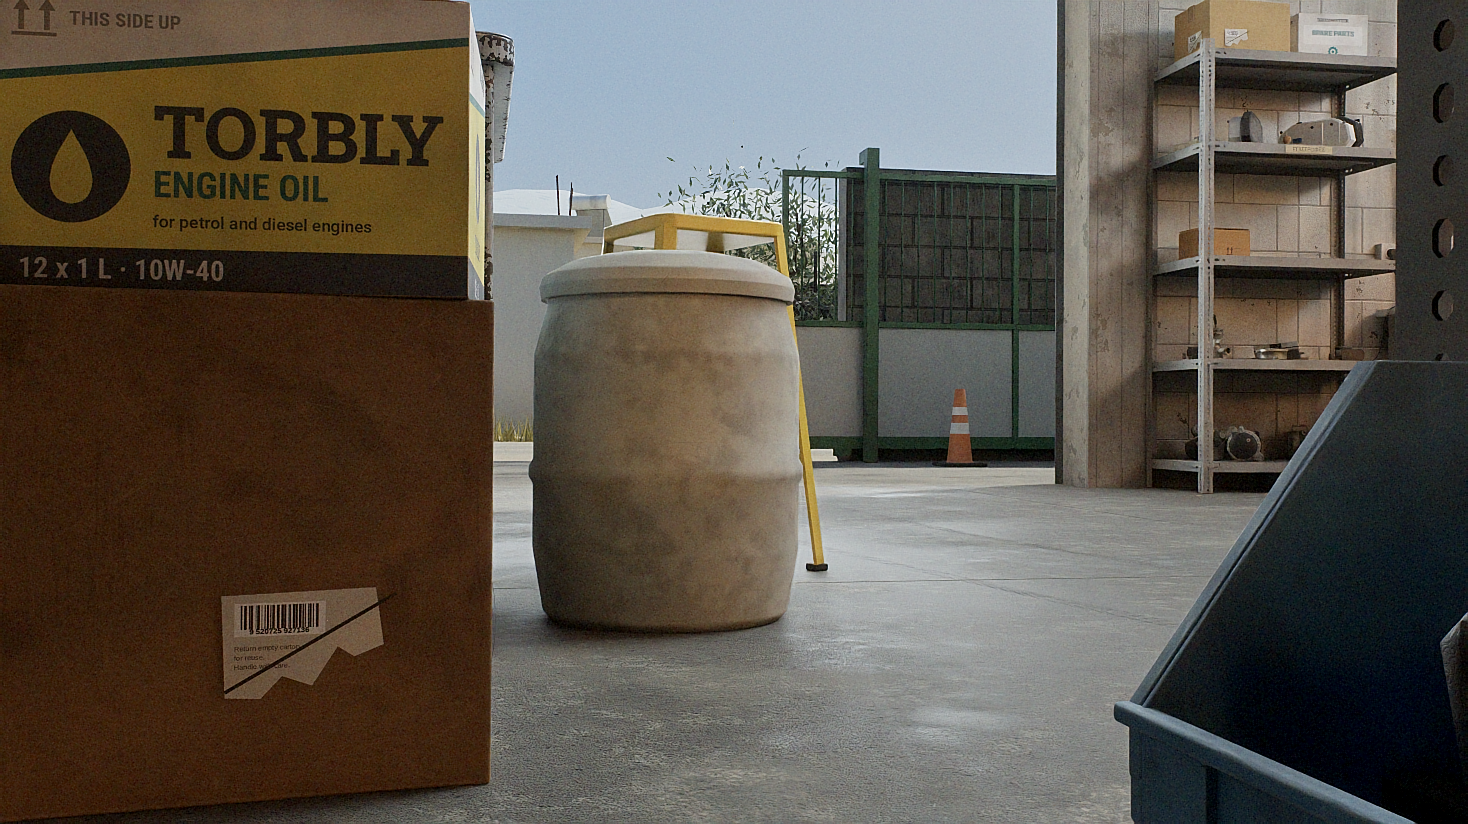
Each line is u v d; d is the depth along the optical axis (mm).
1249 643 336
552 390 1863
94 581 986
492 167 1695
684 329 1803
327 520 1035
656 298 1812
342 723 1039
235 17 1030
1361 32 5605
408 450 1055
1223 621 335
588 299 1843
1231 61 5550
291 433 1028
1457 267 385
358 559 1042
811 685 1469
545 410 1880
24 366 975
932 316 8995
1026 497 4989
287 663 1022
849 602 2128
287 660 1022
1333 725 340
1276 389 5880
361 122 1043
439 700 1061
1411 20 405
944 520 3843
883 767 1127
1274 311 5881
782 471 1872
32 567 975
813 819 981
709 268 1818
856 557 2813
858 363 8814
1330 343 5926
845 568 2607
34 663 975
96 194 1016
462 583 1066
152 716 998
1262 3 5489
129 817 981
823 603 2115
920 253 8982
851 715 1322
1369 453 342
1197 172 5818
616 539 1798
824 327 8773
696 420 1798
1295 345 5627
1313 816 265
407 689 1054
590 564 1815
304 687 1030
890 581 2410
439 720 1061
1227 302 5840
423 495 1058
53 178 1012
